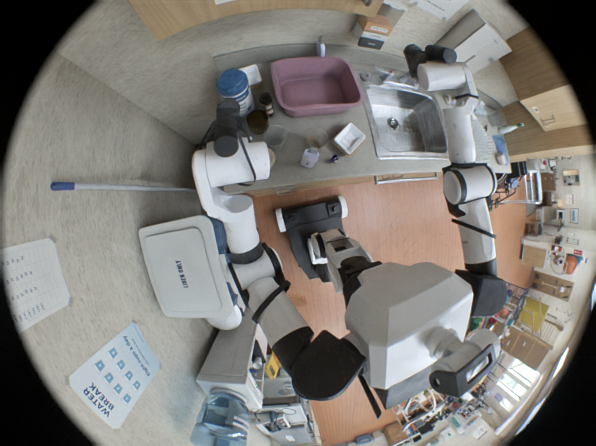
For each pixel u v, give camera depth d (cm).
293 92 61.3
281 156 63.9
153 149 75.2
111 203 45.7
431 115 73.2
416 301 23.6
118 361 28.1
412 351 20.6
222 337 101.1
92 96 24.1
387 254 168.7
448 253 178.8
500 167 77.3
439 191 169.1
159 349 53.2
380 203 162.9
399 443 157.6
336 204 137.4
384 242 167.1
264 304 31.7
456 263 182.6
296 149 64.2
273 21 35.9
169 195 92.9
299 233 141.2
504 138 76.5
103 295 34.3
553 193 151.7
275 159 63.8
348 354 22.6
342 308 169.9
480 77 47.1
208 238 61.6
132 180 59.3
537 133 40.0
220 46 42.7
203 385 60.4
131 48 22.1
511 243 203.8
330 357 22.3
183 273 61.0
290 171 64.8
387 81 62.6
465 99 20.6
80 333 18.1
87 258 30.7
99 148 36.2
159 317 62.6
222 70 56.3
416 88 64.4
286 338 26.5
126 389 23.7
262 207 153.3
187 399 51.4
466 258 29.4
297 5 15.9
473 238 27.1
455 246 179.4
